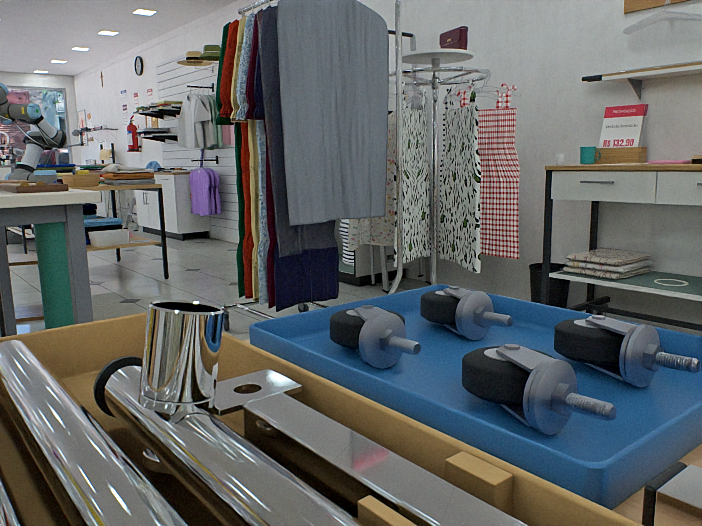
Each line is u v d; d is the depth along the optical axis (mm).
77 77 10793
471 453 193
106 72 9510
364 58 2678
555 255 3560
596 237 3319
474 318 403
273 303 2976
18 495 228
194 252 6088
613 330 328
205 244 6666
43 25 6980
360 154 2698
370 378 296
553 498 169
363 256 4264
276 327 408
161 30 7377
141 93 8442
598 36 3189
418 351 337
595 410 249
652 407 298
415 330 440
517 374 281
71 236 1317
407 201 3139
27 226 6768
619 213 3220
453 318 423
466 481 183
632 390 320
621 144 3073
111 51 8686
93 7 6226
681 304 3025
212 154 6892
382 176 2862
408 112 3080
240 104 2825
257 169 2999
